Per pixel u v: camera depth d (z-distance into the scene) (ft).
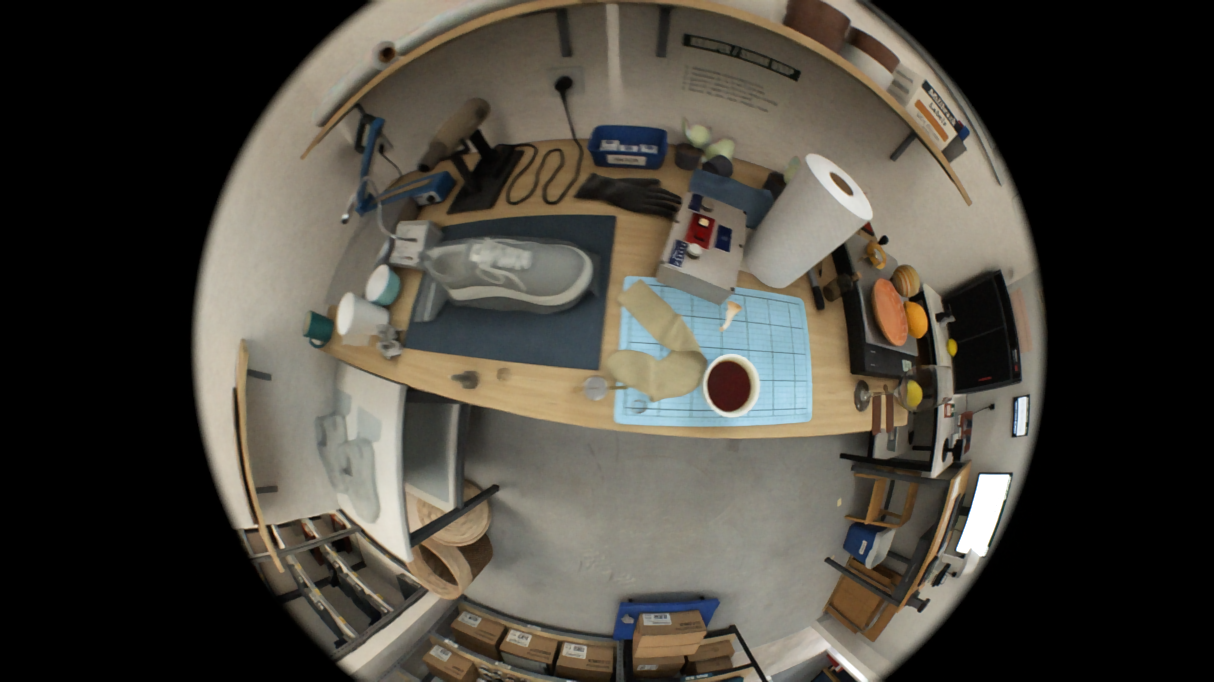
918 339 2.726
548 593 3.132
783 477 3.671
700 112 1.259
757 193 1.479
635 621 2.638
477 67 0.784
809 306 1.288
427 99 0.911
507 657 1.677
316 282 1.176
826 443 3.775
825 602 2.529
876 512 2.568
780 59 0.565
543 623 2.866
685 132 1.292
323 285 1.289
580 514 3.603
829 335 1.245
